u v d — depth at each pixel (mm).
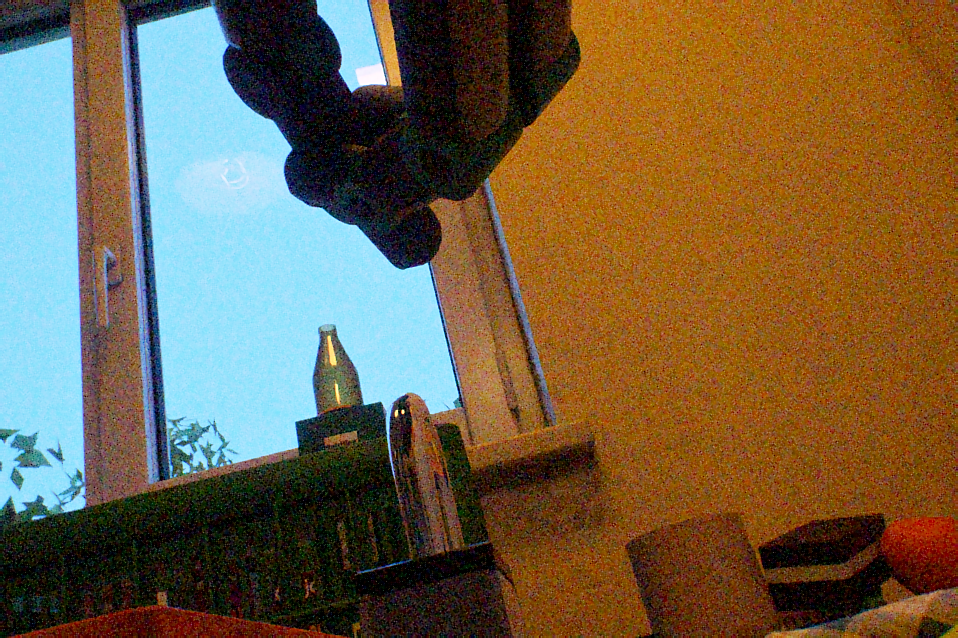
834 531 541
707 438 841
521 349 1084
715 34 1040
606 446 850
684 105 1004
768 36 1029
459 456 476
